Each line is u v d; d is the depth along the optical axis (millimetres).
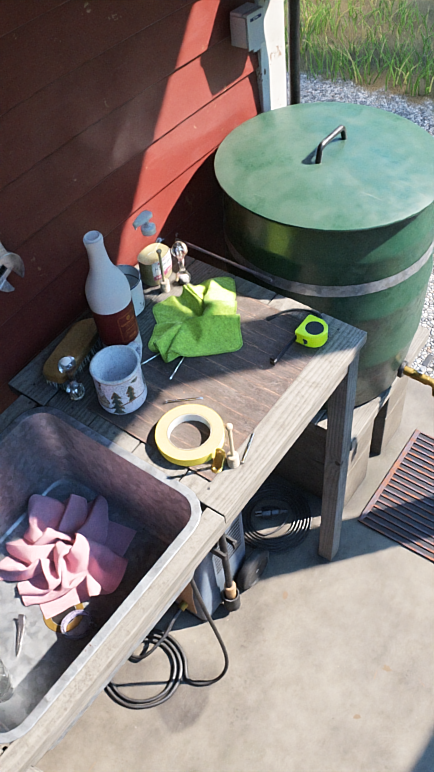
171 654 1945
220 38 1523
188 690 1886
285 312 1477
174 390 1368
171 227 1690
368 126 1624
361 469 2178
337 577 2066
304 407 1324
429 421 2389
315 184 1484
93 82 1285
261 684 1883
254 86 1728
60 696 1016
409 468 2276
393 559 2086
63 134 1277
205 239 1837
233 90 1667
